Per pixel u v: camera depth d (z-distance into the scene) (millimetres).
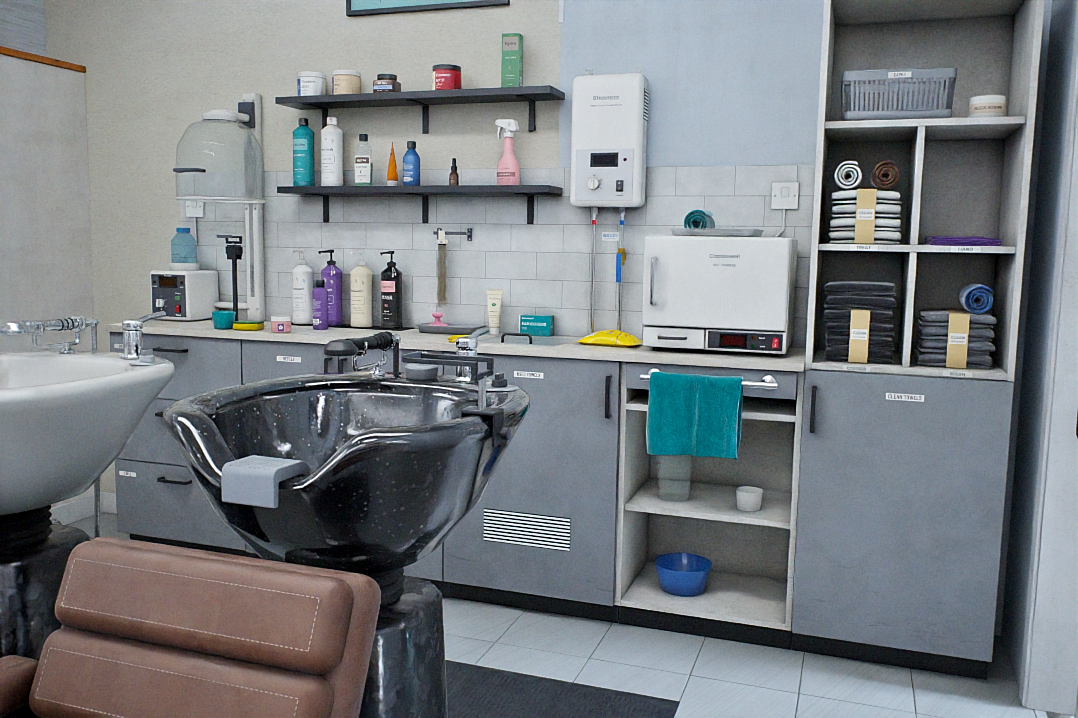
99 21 3849
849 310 2677
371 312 3501
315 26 3519
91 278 3999
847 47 2901
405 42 3404
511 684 2559
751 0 2989
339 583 1168
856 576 2669
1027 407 2725
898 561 2626
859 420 2619
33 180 3693
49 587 1827
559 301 3308
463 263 3415
